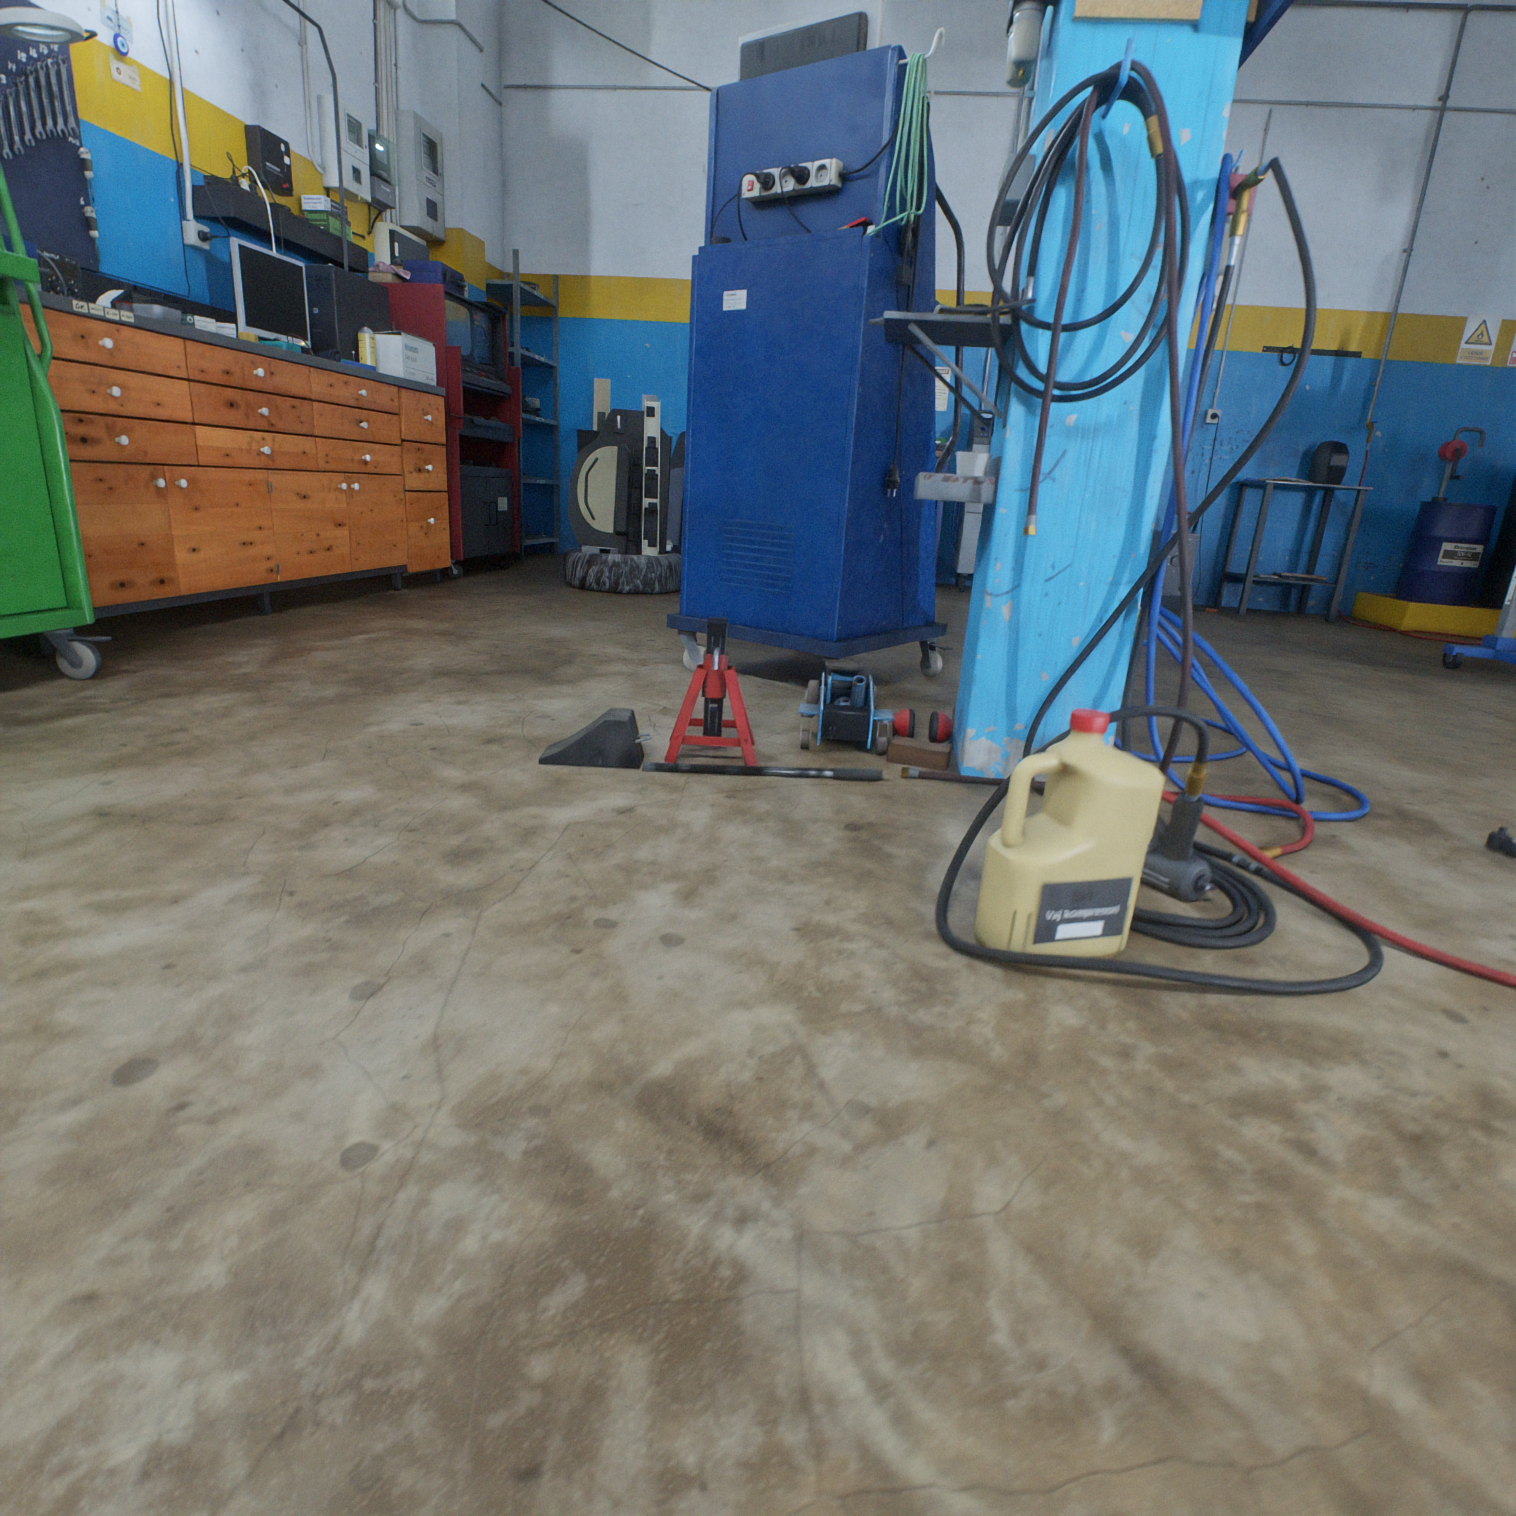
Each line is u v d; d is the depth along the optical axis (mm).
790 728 2118
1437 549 5268
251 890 1149
